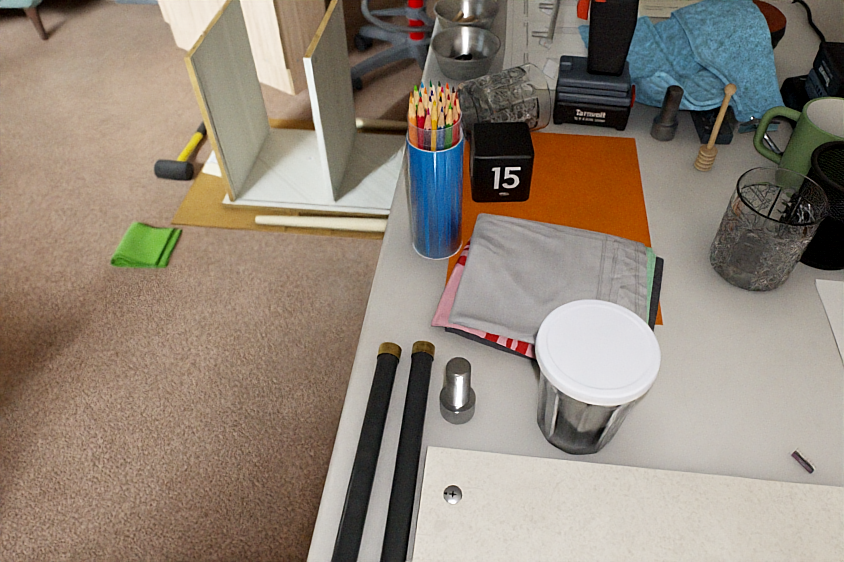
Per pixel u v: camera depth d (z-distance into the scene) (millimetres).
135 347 1498
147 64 2362
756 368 572
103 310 1576
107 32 2540
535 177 754
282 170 1888
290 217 1738
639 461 516
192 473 1286
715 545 454
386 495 502
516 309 601
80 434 1349
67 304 1591
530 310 600
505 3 1053
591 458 519
